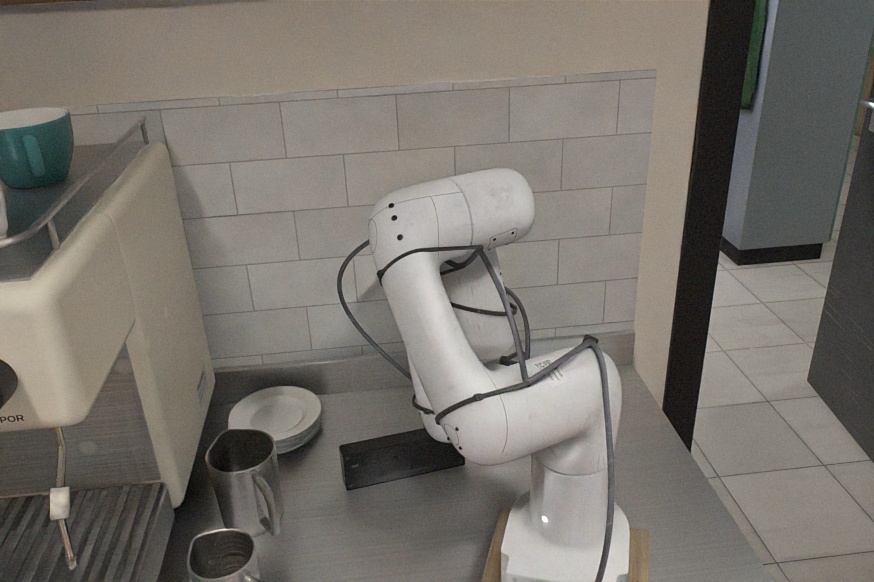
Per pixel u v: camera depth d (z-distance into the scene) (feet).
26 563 2.591
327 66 3.109
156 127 3.113
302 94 3.119
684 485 3.061
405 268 2.167
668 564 2.699
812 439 7.768
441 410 2.104
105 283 2.199
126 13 2.935
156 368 2.627
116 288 2.289
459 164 3.330
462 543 2.828
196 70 3.059
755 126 10.583
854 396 7.662
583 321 3.769
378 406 3.638
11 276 1.871
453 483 3.127
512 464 3.219
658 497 3.005
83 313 2.014
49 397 1.920
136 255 2.511
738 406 8.323
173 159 3.179
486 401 2.035
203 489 3.155
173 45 3.006
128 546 2.643
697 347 3.907
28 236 1.869
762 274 11.216
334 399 3.706
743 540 2.786
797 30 9.954
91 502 2.645
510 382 2.097
